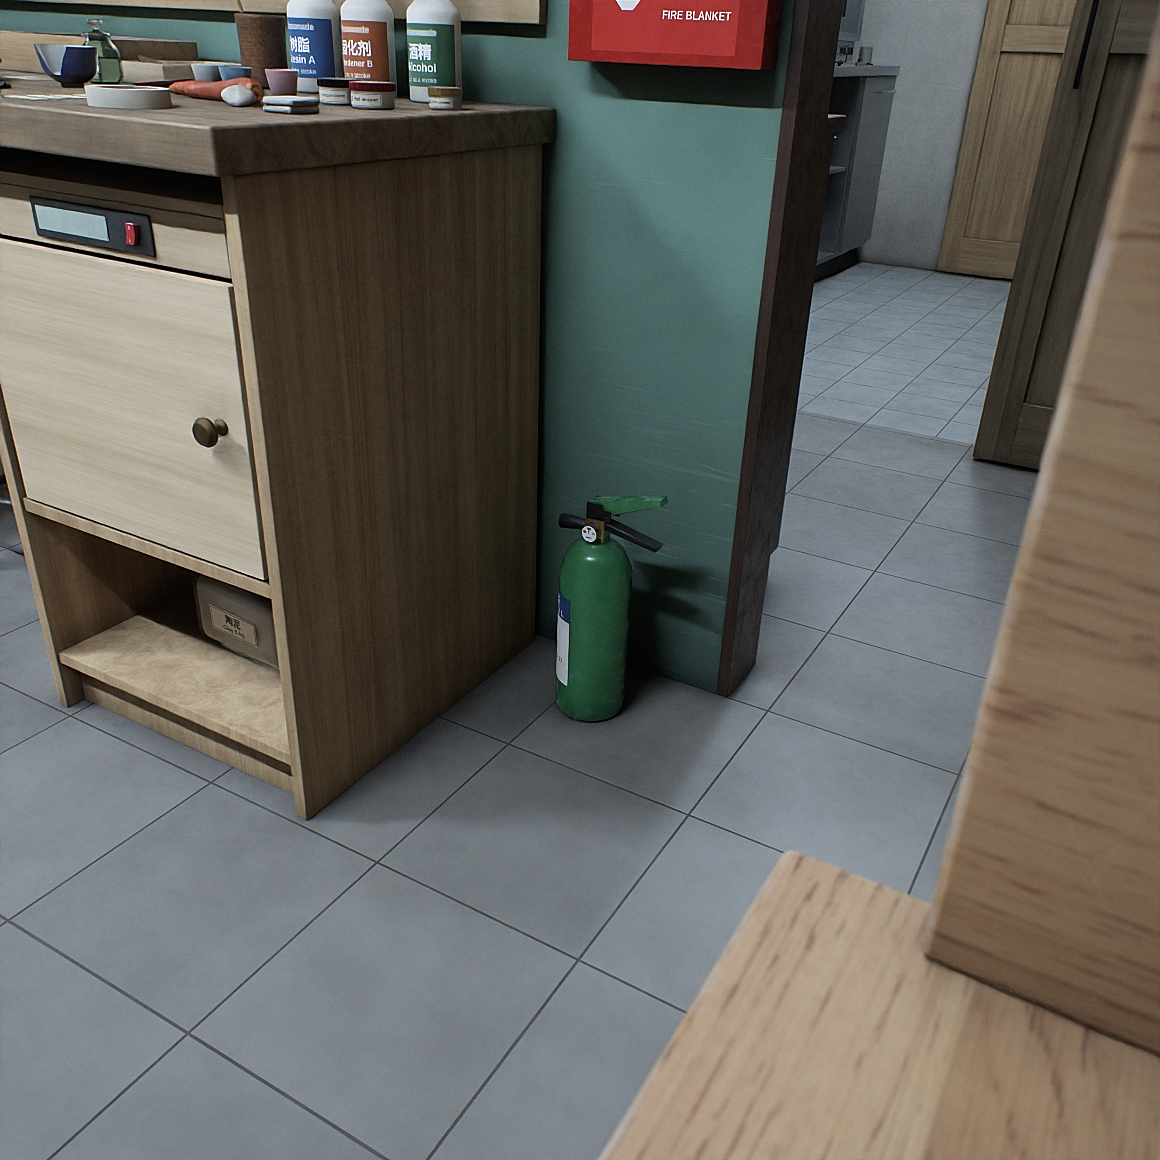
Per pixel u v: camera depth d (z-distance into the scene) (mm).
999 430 2677
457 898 1286
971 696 1734
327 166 1131
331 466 1259
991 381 2641
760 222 1378
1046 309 2525
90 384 1278
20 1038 1094
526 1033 1117
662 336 1513
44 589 1523
